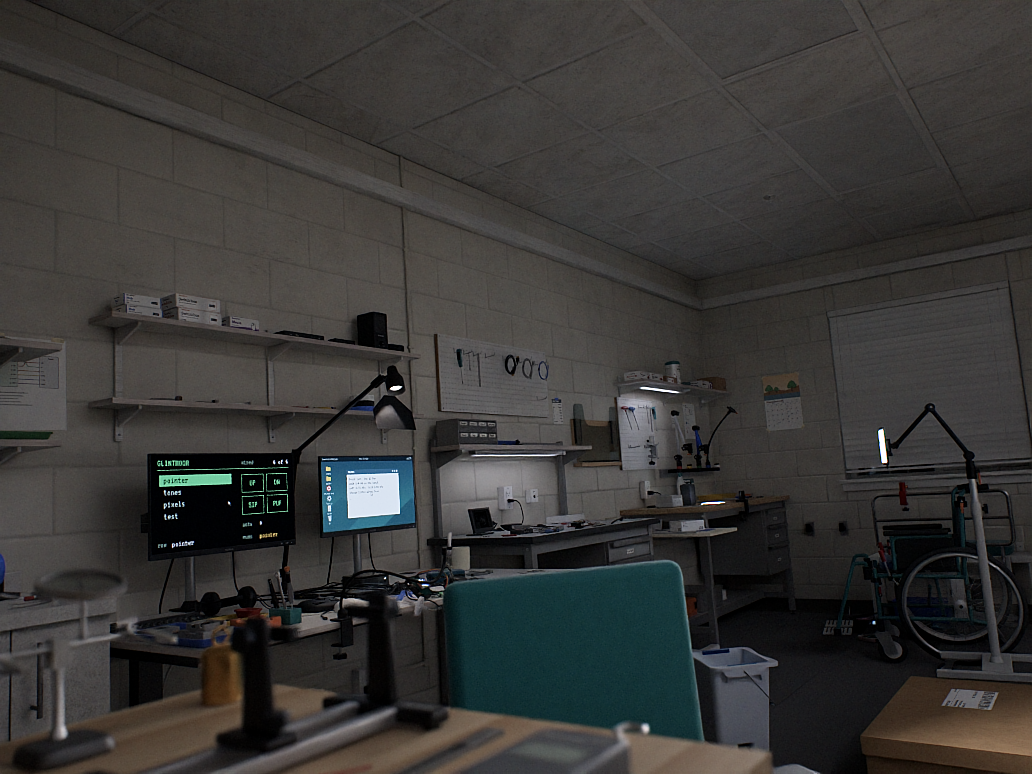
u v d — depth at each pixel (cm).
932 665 426.4
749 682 311.4
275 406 294.9
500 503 420.1
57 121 259.7
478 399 414.6
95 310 261.8
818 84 346.0
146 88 286.7
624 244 561.2
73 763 61.3
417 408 380.3
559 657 124.0
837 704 367.3
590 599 127.7
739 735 309.3
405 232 387.0
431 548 376.4
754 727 310.2
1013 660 384.3
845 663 443.0
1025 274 540.8
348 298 353.3
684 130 383.3
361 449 348.2
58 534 244.3
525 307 465.0
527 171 420.7
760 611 626.8
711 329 668.6
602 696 124.7
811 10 291.8
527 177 428.9
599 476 508.8
